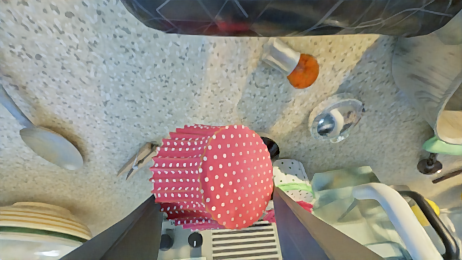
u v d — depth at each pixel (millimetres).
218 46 126
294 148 227
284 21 51
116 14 107
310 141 219
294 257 87
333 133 192
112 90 144
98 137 181
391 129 216
